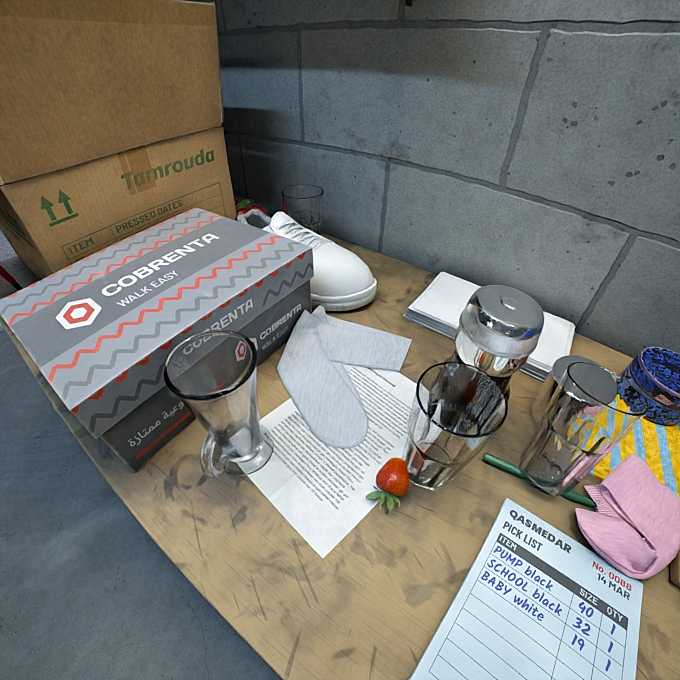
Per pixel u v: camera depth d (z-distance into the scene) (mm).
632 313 462
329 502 337
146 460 359
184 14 390
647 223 390
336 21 474
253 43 579
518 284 561
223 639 846
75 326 330
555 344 479
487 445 385
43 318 340
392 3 417
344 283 525
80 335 320
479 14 371
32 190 373
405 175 573
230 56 626
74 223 432
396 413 418
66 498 1112
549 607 257
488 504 333
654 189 366
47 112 341
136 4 347
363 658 240
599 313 496
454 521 322
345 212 702
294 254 433
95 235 465
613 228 419
